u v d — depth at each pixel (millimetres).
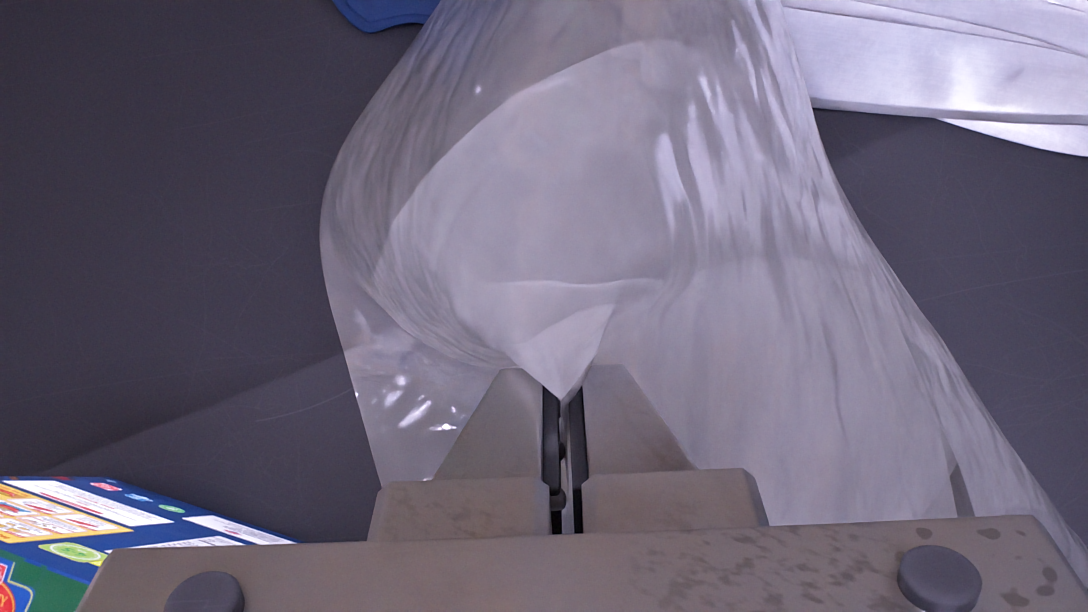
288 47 366
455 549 73
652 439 103
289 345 342
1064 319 303
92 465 344
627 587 69
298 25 368
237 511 332
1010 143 317
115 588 71
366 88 358
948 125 321
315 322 342
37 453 348
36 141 376
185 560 74
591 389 116
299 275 347
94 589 71
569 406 116
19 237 368
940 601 64
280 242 350
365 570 72
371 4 348
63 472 345
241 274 350
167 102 370
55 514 254
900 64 311
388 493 92
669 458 99
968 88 309
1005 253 310
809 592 67
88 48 381
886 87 316
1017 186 314
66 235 365
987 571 68
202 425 341
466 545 74
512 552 73
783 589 68
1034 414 299
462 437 106
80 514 264
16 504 252
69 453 347
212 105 366
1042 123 309
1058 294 305
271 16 370
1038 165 314
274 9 371
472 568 71
